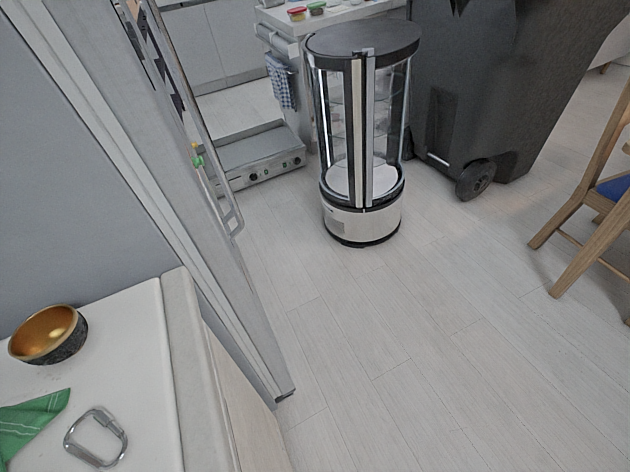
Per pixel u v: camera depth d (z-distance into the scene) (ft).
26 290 1.572
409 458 3.538
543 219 5.647
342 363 4.305
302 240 5.971
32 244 1.448
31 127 1.192
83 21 1.079
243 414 2.089
